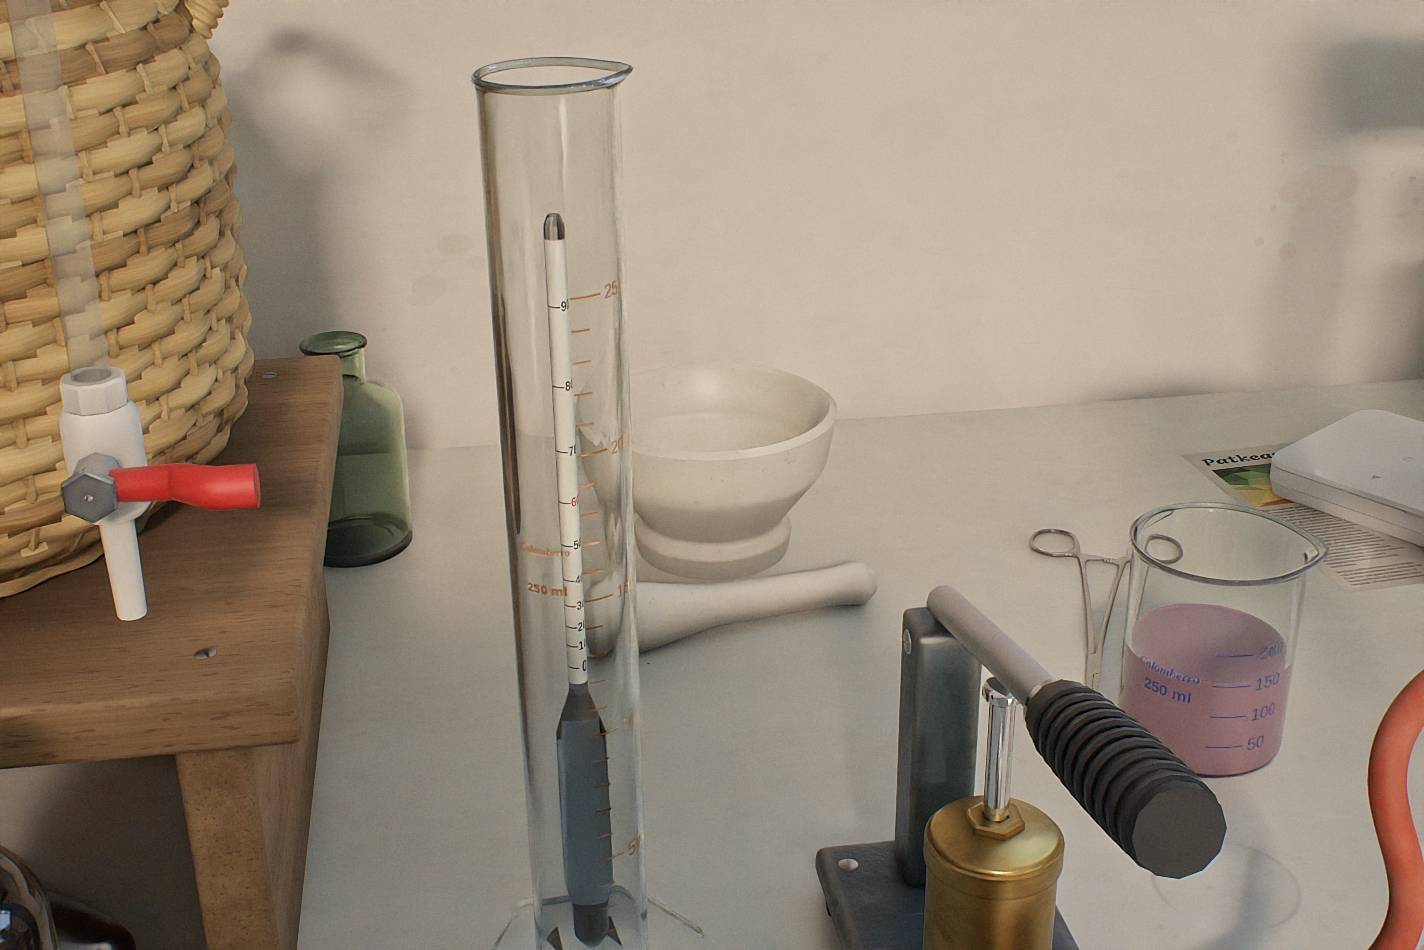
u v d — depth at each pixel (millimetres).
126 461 438
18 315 527
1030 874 540
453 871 681
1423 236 1121
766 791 727
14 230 518
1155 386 1138
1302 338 1139
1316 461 969
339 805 722
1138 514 961
